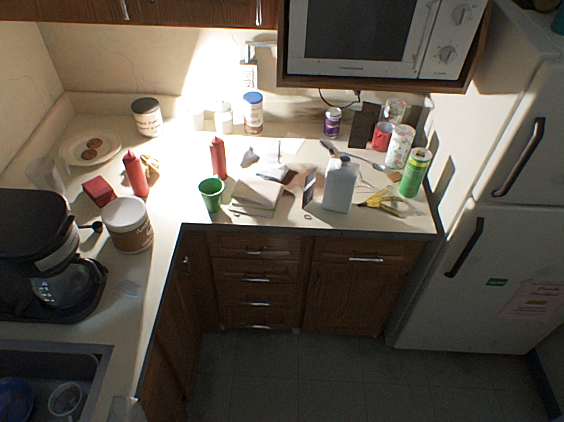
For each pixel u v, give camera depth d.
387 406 1.788
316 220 1.328
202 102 1.648
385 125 1.567
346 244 1.405
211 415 1.751
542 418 1.764
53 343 1.023
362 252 1.428
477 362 1.930
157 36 1.473
